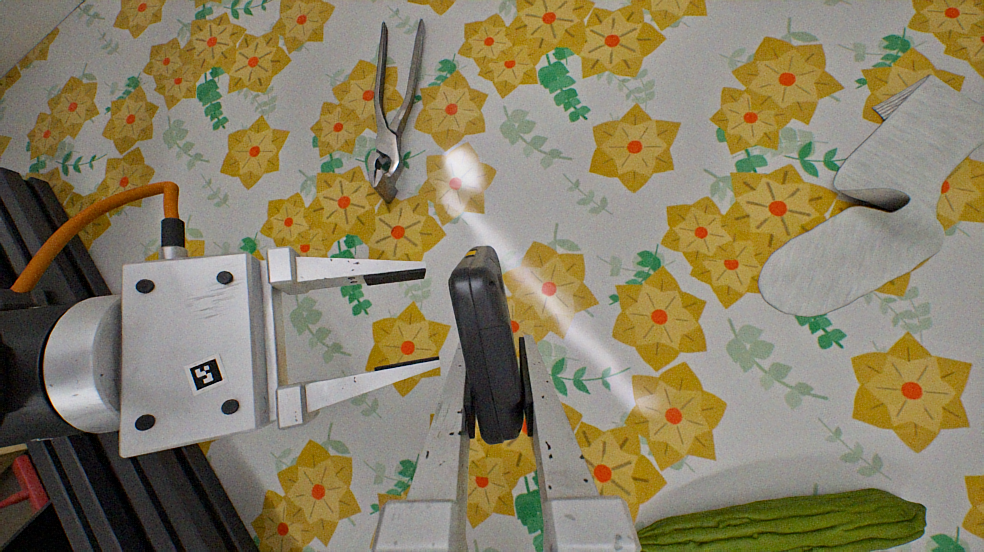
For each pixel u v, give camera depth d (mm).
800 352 271
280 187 366
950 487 245
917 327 262
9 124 442
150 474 296
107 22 442
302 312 341
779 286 278
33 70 449
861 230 275
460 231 328
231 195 374
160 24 427
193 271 151
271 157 373
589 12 341
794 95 300
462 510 94
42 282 337
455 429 102
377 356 323
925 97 278
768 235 287
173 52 417
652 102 318
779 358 273
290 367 334
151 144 401
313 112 373
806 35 306
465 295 111
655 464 275
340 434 317
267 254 163
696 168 304
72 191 409
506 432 120
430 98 354
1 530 1307
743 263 287
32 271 162
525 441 292
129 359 139
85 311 137
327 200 355
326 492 312
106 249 389
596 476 280
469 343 112
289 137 374
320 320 337
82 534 298
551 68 339
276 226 360
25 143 432
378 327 327
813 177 288
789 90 301
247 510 320
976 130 267
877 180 278
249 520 319
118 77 425
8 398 124
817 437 261
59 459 320
